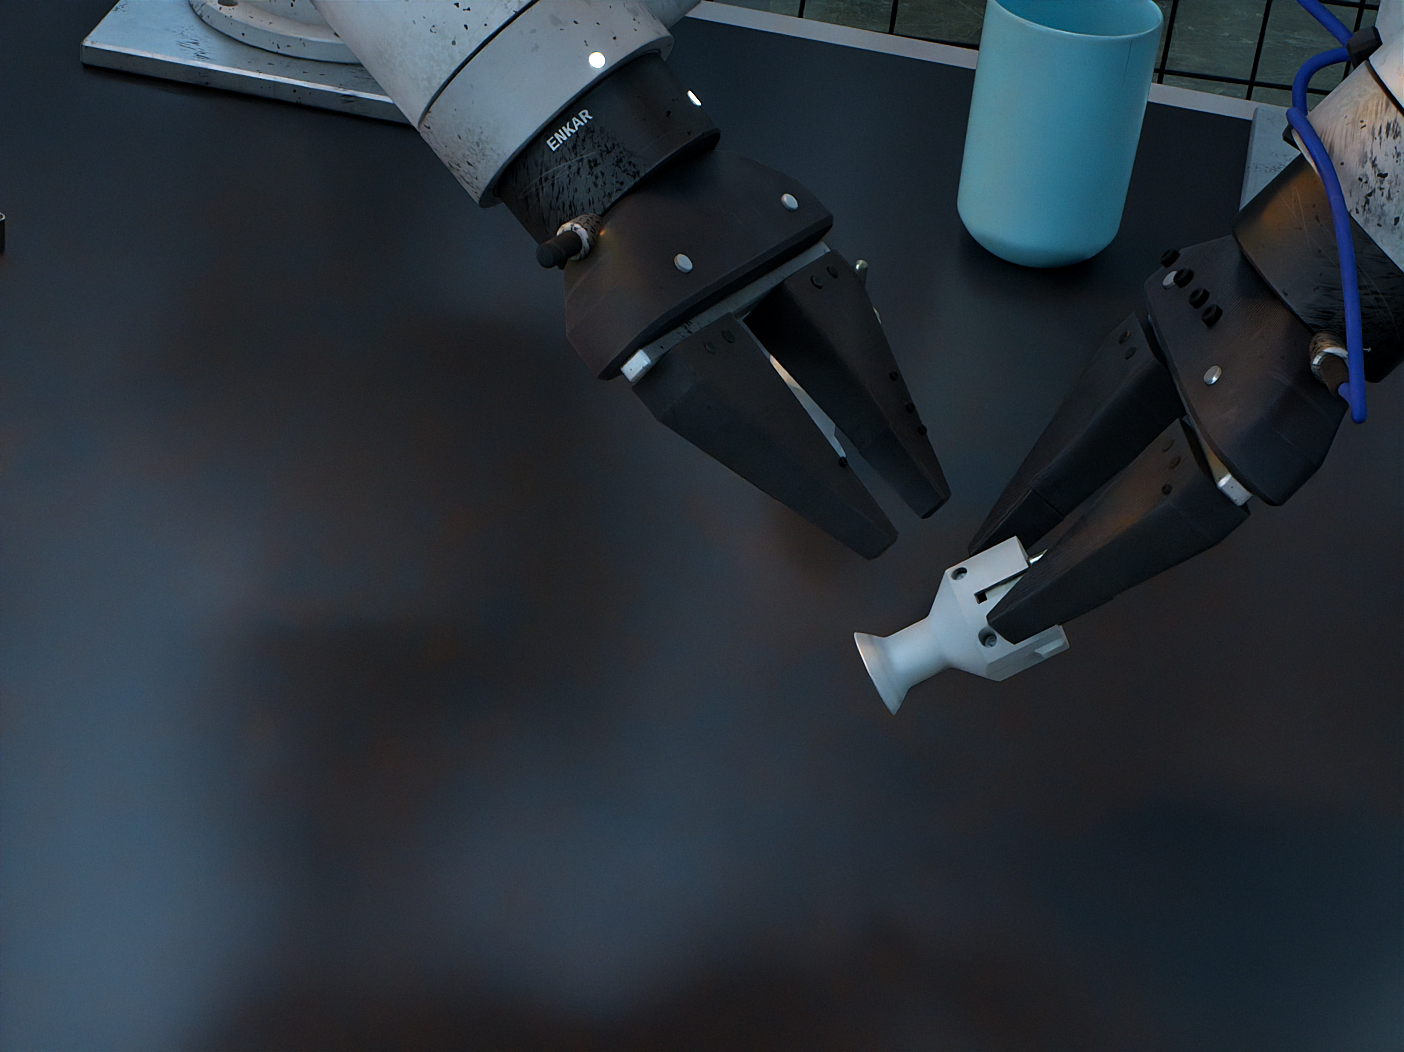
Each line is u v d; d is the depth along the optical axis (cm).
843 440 132.3
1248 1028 105.0
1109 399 106.3
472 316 136.7
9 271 134.8
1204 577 127.2
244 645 115.2
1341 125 98.8
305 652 115.4
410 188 145.5
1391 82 98.1
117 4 154.4
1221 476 99.5
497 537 123.1
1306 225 99.5
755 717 115.6
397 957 102.5
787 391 105.2
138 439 125.5
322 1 105.4
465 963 102.7
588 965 103.4
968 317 142.3
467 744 112.1
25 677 112.0
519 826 108.8
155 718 111.1
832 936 106.2
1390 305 99.7
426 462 126.8
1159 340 107.3
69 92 148.9
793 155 153.3
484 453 127.9
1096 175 143.5
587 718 114.3
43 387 127.7
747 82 159.3
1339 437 137.8
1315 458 99.3
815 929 106.3
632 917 105.6
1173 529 100.6
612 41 103.6
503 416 130.4
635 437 130.4
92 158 143.9
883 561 125.2
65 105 147.8
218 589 117.9
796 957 105.0
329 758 110.5
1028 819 112.8
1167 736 118.0
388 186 145.4
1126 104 142.2
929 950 106.2
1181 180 156.5
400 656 115.9
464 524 123.5
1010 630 105.1
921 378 137.3
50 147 144.3
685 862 108.3
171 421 126.8
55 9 155.9
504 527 123.7
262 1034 98.8
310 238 140.5
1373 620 126.2
